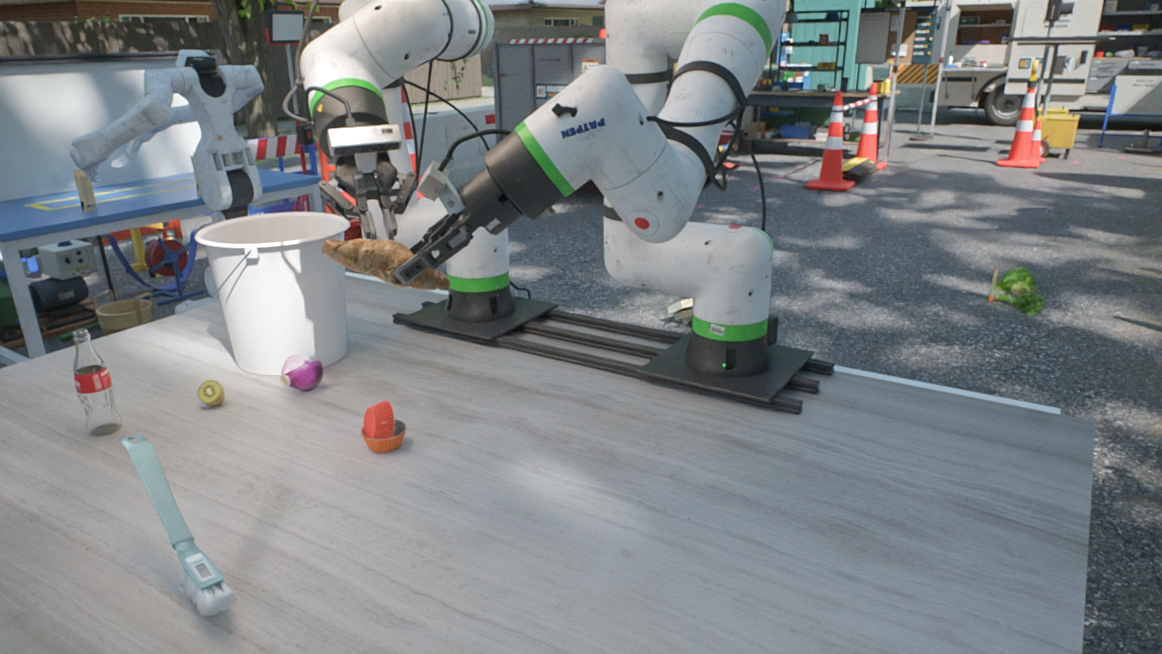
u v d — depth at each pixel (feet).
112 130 9.493
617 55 4.367
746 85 3.758
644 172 3.159
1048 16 32.262
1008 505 3.518
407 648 2.757
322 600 3.001
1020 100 39.934
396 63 3.738
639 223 3.317
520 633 2.817
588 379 4.881
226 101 10.929
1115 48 38.641
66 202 11.723
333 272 5.000
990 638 2.755
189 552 3.029
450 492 3.697
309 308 4.917
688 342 5.196
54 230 10.329
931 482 3.707
